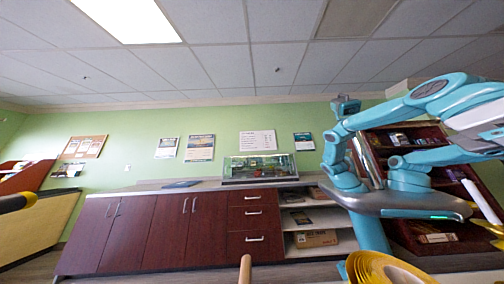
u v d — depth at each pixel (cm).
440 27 91.5
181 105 181.2
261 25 83.8
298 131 167.3
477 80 14.0
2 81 123.1
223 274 83.3
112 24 78.8
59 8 69.4
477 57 124.1
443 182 114.6
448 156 36.8
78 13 72.1
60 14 72.2
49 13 71.4
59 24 77.1
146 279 82.6
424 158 44.2
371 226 62.0
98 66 110.8
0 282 86.1
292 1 71.7
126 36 86.6
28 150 157.1
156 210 96.6
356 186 51.0
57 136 164.8
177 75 127.5
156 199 99.7
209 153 153.9
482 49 114.3
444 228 101.8
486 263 81.4
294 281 76.2
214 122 173.1
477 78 14.0
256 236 89.9
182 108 182.7
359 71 135.9
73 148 156.7
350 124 32.6
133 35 86.2
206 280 79.8
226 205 97.9
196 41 92.6
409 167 51.5
